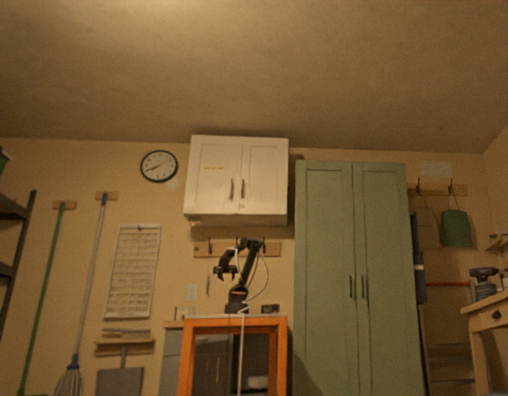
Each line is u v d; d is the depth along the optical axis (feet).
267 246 10.603
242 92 9.367
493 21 7.859
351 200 9.983
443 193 11.990
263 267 10.475
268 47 8.143
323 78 9.085
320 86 9.330
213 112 9.998
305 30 7.798
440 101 10.115
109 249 9.999
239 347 9.732
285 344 7.397
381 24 7.770
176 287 9.966
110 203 10.368
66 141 10.706
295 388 8.390
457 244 11.405
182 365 6.816
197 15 7.338
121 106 9.582
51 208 10.091
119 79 8.741
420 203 11.827
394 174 10.448
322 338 8.828
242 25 7.602
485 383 8.960
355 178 10.198
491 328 8.819
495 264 11.584
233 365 8.962
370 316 9.155
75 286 9.603
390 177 10.400
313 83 9.221
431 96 9.909
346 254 9.511
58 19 7.246
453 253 11.481
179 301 9.873
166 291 9.898
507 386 10.506
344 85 9.346
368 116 10.529
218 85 9.099
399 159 12.196
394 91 9.651
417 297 9.586
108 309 9.558
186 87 9.100
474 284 11.279
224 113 10.060
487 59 8.825
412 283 9.544
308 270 9.265
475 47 8.472
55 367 9.001
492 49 8.554
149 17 7.318
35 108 9.469
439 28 7.943
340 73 8.967
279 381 7.168
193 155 10.201
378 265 9.578
